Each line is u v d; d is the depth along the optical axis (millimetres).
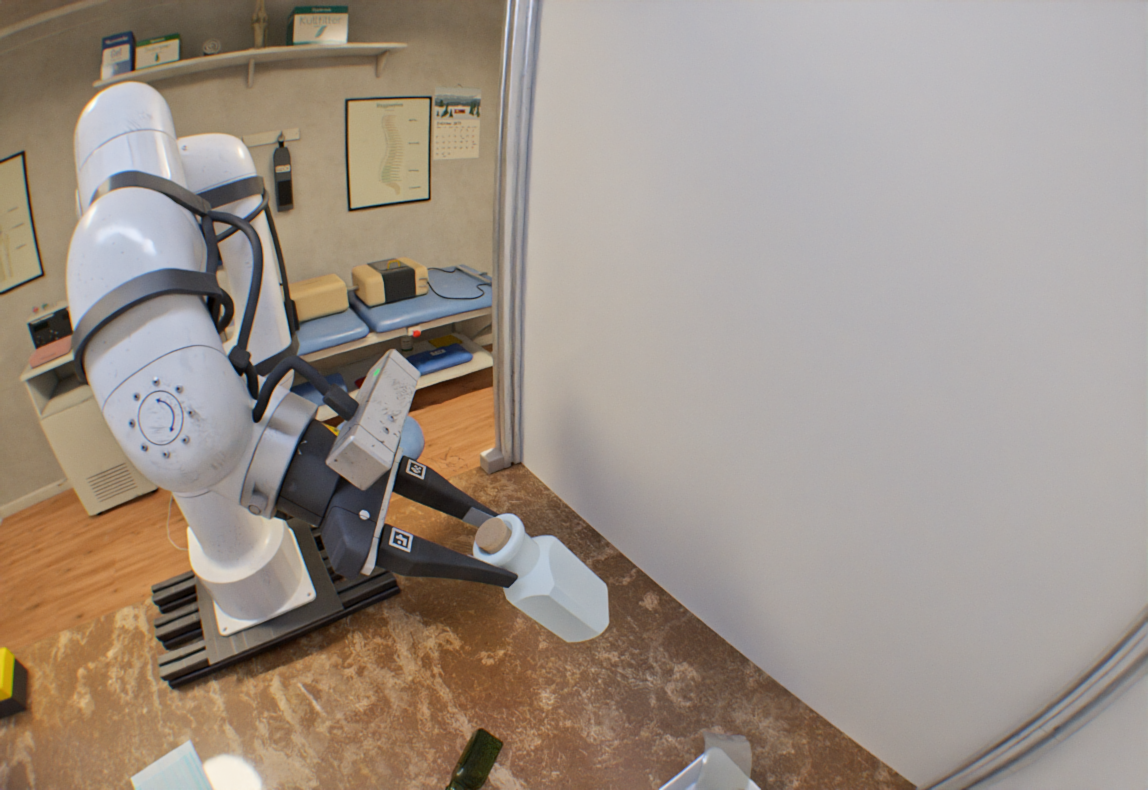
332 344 1820
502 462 739
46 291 1179
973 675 271
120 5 812
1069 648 201
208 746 304
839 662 385
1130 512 162
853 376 314
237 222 215
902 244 255
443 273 2563
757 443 402
